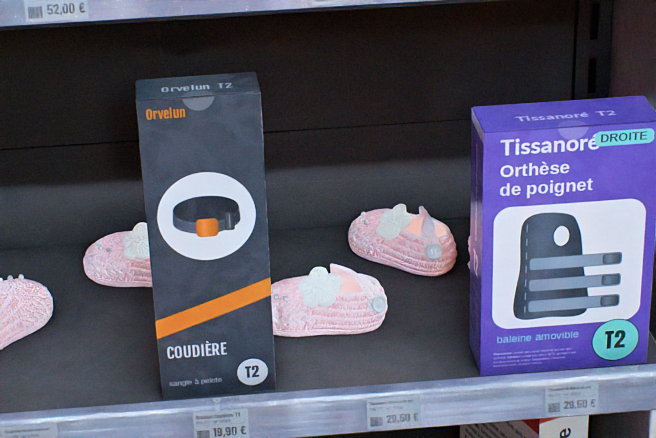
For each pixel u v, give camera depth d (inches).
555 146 44.66
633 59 52.22
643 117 44.83
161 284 45.42
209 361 46.70
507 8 54.05
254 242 45.17
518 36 54.53
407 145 55.93
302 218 56.80
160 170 43.88
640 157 45.06
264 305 46.11
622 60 53.60
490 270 46.20
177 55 53.69
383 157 56.05
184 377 46.85
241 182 44.31
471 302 48.44
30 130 54.38
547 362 47.77
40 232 56.09
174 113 43.20
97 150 54.93
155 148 43.58
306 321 49.75
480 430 56.99
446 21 54.05
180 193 44.23
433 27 54.10
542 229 45.75
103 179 55.43
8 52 53.10
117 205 55.91
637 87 51.97
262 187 44.46
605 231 45.98
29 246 56.29
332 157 55.87
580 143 44.69
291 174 56.01
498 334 47.18
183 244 44.93
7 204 55.51
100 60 53.52
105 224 56.19
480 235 45.98
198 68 53.96
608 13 54.34
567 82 55.44
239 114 43.42
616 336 47.60
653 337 52.12
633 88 52.47
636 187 45.46
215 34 53.49
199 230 44.79
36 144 54.63
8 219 55.76
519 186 45.09
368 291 49.53
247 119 43.52
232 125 43.54
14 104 53.92
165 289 45.50
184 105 43.13
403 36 54.14
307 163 55.88
